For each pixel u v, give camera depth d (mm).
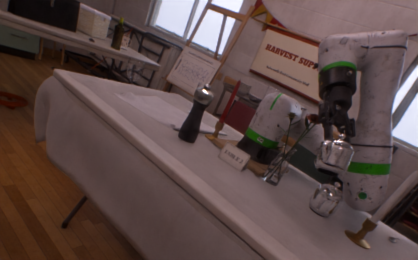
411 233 2271
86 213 1443
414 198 1808
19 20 1558
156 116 991
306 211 791
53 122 939
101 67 4045
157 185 697
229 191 669
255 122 931
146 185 714
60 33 1747
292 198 838
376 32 710
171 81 2878
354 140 786
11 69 2854
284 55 2700
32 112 2198
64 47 3716
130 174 748
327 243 658
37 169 1591
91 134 851
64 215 1364
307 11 2543
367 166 757
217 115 2914
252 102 2526
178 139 865
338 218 856
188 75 2776
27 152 1696
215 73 2635
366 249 730
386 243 839
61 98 948
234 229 573
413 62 2162
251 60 2961
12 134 1801
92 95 902
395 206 2203
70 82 927
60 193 1494
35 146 1791
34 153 1718
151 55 3559
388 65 701
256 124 926
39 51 3536
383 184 762
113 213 821
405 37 692
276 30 2714
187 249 646
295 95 2718
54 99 955
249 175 856
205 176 695
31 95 2485
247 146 955
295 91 2677
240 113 1941
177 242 664
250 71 2958
